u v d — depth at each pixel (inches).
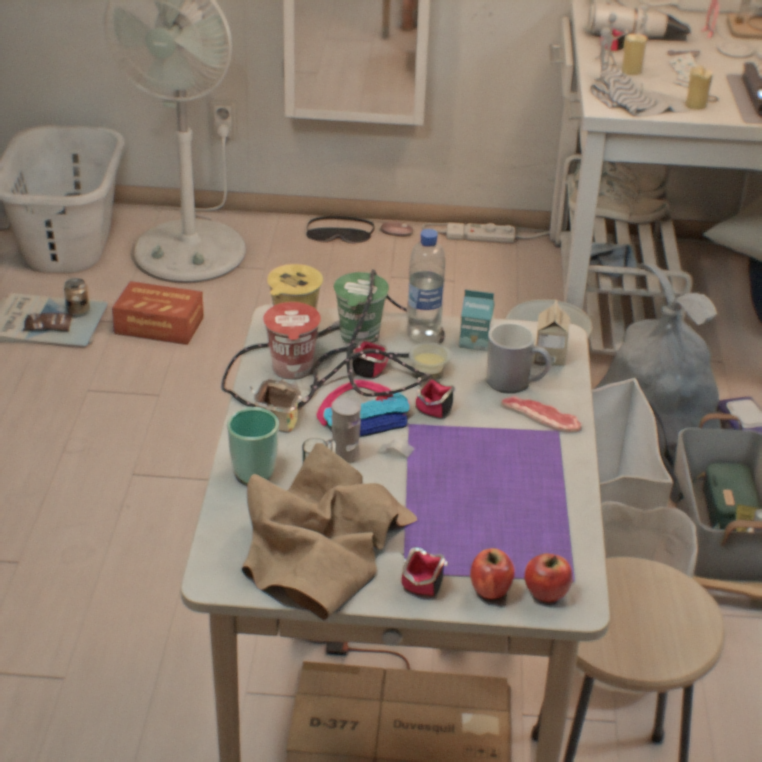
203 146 168.40
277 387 92.68
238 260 161.54
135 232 167.66
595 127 129.39
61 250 157.54
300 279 99.18
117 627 115.99
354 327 98.76
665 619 93.95
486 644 81.87
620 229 152.32
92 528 125.58
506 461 89.94
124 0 158.58
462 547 83.33
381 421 92.18
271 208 172.15
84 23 160.51
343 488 83.32
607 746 107.53
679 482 128.86
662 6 151.46
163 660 113.22
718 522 121.76
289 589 79.80
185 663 113.04
